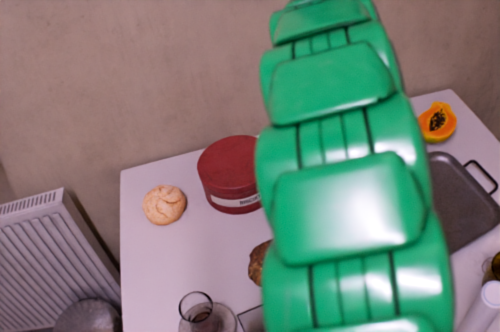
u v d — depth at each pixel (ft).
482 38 3.502
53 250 3.758
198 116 3.516
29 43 2.757
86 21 2.768
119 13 2.791
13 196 3.646
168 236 3.050
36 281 4.027
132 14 2.819
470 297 2.278
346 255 0.731
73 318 3.919
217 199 3.044
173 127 3.537
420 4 3.173
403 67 3.577
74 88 3.095
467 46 3.538
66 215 3.496
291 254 0.770
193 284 2.723
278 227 0.806
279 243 0.795
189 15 2.920
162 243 3.011
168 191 3.159
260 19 3.049
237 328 2.446
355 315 0.694
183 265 2.846
